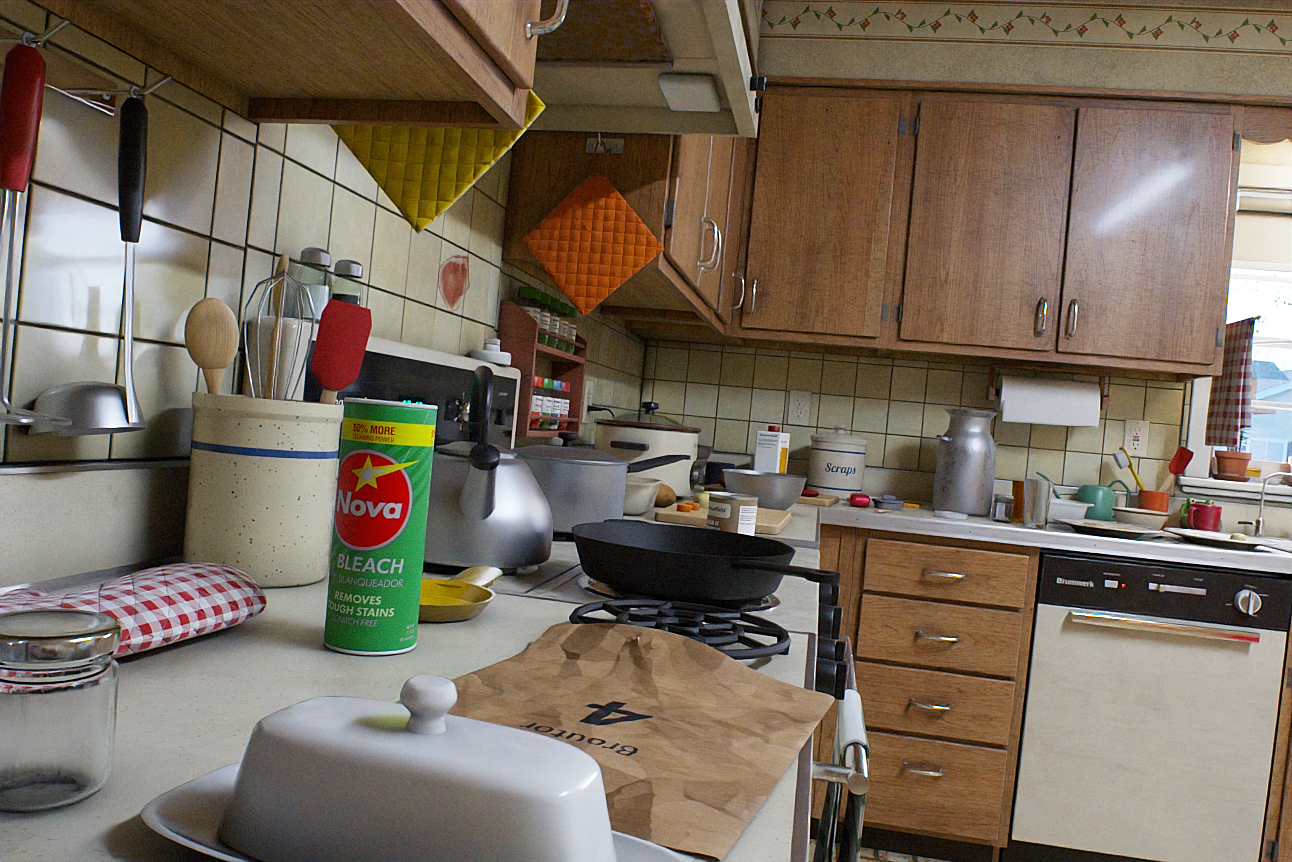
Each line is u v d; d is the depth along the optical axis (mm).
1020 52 2610
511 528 1047
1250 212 2847
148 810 353
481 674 622
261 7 723
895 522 2374
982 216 2637
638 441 2110
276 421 824
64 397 697
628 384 2926
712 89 1492
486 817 316
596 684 630
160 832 338
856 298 2702
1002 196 2626
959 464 2636
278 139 1010
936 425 2958
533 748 345
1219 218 2517
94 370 784
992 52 2624
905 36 2670
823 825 1163
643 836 404
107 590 589
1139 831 2284
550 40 1378
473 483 1007
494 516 1039
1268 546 2453
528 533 1064
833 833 1053
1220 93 2502
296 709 362
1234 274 2935
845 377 3012
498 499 1049
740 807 443
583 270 1655
